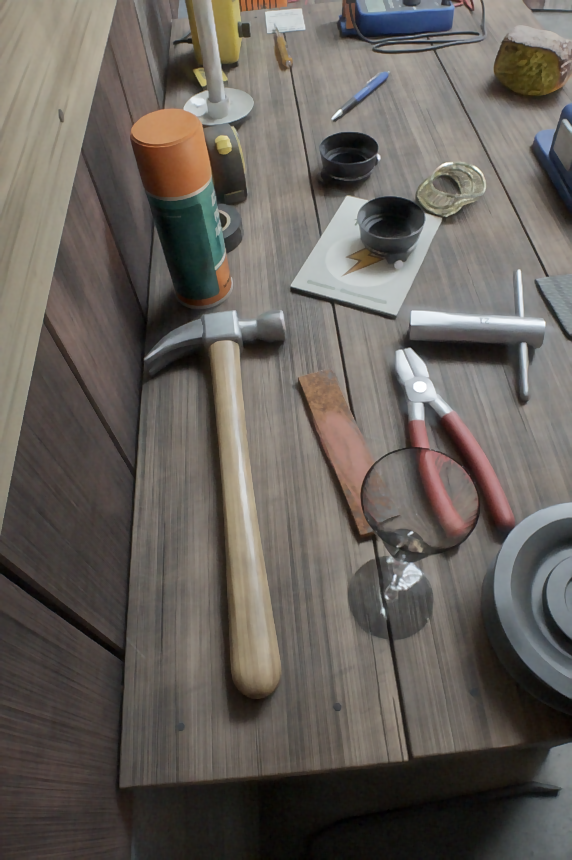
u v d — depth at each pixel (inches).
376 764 13.49
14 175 10.23
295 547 16.56
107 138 19.16
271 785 40.17
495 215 23.88
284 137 27.97
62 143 12.86
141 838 14.92
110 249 18.29
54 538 11.97
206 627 15.48
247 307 21.82
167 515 17.35
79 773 11.78
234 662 14.20
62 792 10.90
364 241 22.39
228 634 15.34
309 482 17.66
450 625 15.10
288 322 21.28
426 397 18.52
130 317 19.95
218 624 15.50
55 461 12.46
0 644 9.41
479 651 14.70
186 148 16.81
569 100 28.51
